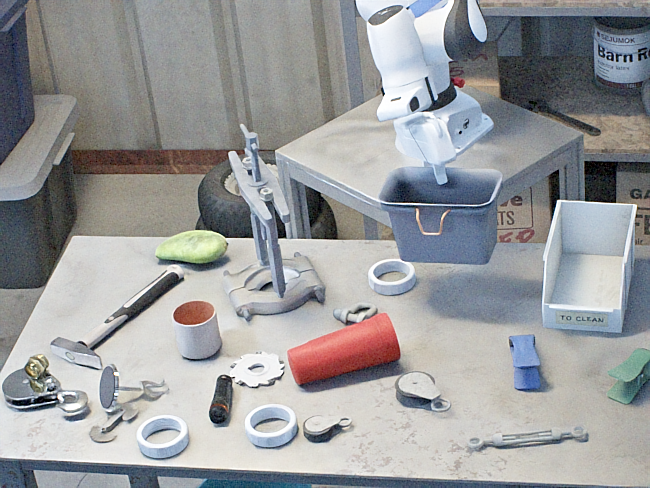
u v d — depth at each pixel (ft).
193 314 9.918
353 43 13.212
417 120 9.839
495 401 9.209
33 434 9.433
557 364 9.409
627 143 13.399
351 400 9.360
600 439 8.852
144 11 16.144
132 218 16.439
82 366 9.903
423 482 8.992
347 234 15.770
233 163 10.033
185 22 16.144
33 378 9.683
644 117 13.705
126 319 10.195
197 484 13.132
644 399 9.074
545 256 9.590
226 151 16.932
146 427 9.272
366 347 9.412
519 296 9.974
